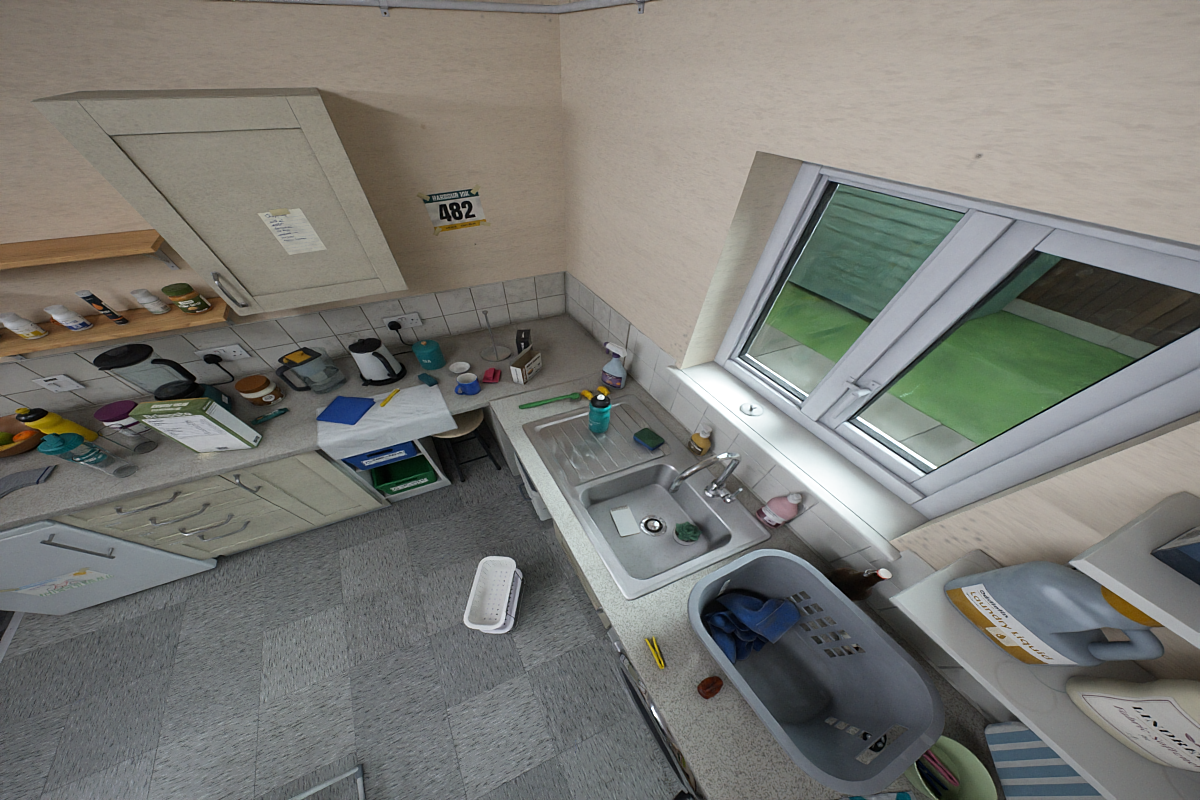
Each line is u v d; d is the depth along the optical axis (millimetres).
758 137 775
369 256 1235
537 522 2058
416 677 1543
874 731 717
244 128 900
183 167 918
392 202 1395
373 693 1504
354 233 1172
